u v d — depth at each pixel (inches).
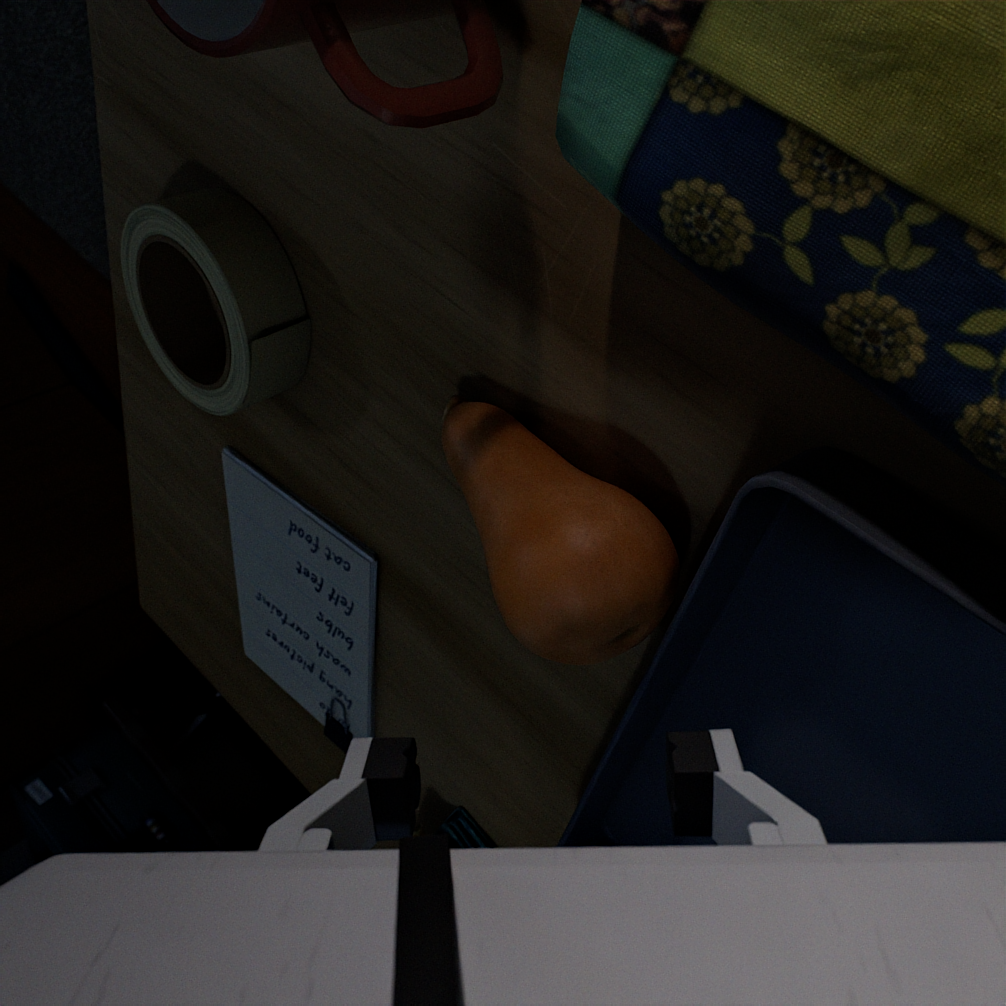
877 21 7.51
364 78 9.44
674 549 12.70
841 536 11.35
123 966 5.90
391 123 9.64
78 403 97.66
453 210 13.56
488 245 13.39
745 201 8.61
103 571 84.32
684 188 8.87
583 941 5.80
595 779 15.08
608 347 12.72
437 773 21.87
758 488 10.60
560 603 11.92
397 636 20.27
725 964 5.57
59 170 84.28
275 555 22.08
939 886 5.98
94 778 73.34
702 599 12.18
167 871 6.62
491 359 14.40
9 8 77.52
